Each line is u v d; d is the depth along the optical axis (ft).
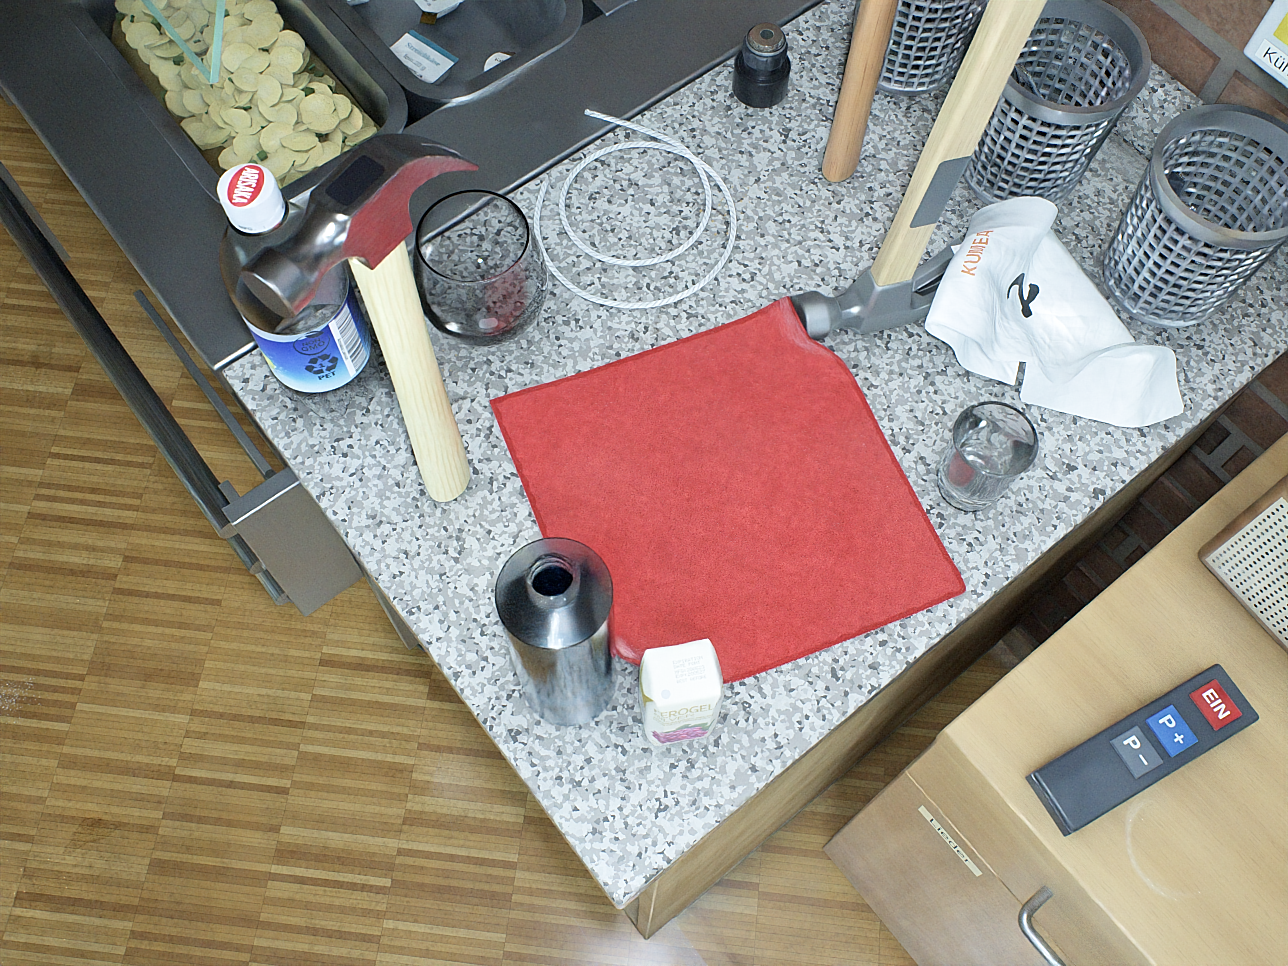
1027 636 5.477
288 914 5.108
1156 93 2.992
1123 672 2.966
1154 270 2.743
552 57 3.258
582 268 2.973
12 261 6.471
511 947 5.066
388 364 2.150
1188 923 2.723
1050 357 2.857
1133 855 2.784
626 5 3.341
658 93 3.211
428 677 5.546
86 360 6.222
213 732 5.427
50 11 3.303
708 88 3.220
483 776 5.361
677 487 2.720
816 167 3.114
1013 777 2.855
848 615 2.598
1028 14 2.045
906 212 2.525
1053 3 2.813
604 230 3.022
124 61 3.215
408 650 5.599
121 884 5.150
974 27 3.037
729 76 3.238
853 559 2.652
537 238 2.993
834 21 3.326
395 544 2.661
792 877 5.199
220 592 5.705
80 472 5.956
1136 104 3.064
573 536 2.664
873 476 2.735
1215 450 3.723
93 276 6.438
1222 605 3.043
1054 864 2.816
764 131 3.161
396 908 5.124
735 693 2.531
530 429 2.773
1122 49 2.803
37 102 3.169
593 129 3.156
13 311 6.340
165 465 5.978
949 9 3.350
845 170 3.047
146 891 5.140
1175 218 2.591
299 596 4.037
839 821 5.300
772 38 3.047
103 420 6.078
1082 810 2.758
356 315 2.550
